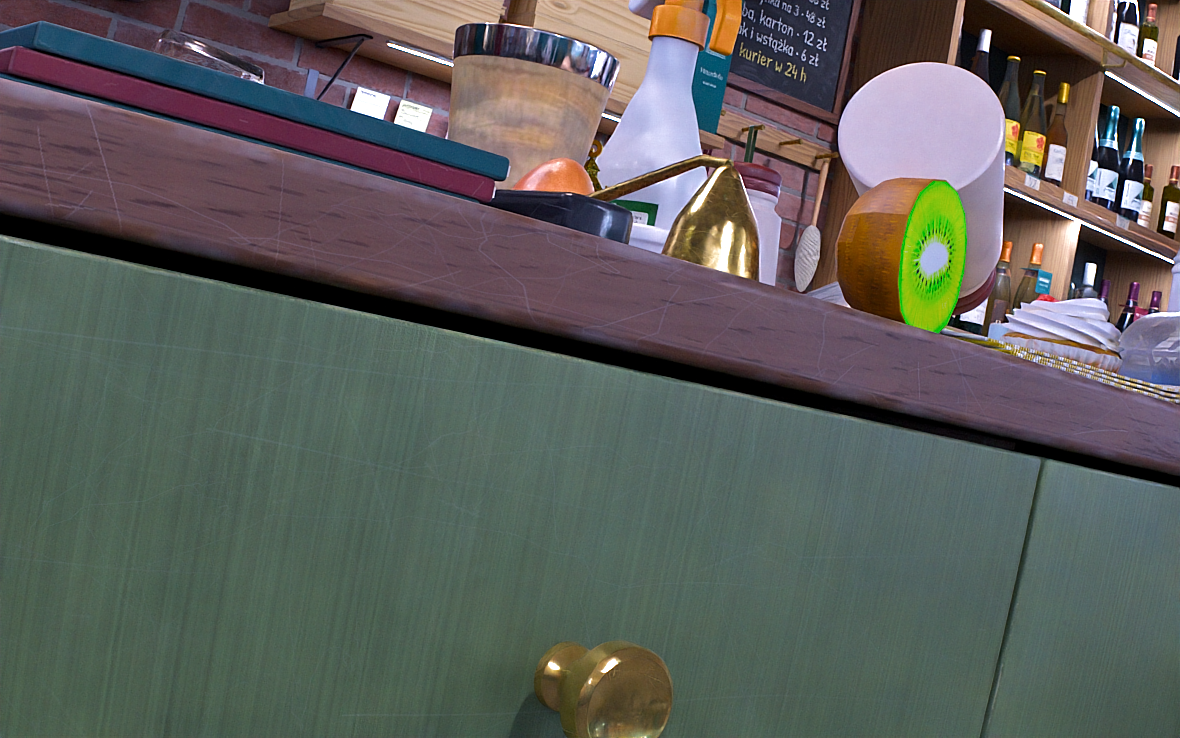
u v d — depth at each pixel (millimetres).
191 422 308
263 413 317
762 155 3660
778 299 396
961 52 4051
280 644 326
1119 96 4339
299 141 368
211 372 309
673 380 385
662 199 802
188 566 311
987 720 486
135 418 300
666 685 359
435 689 352
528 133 678
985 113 519
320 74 2937
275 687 326
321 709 334
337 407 328
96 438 295
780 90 3661
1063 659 506
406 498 341
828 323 408
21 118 273
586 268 358
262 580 322
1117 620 525
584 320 359
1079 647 512
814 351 406
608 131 3329
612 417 374
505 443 356
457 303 338
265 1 2842
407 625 345
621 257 364
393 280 327
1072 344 727
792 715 426
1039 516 486
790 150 3696
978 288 592
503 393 354
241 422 314
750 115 3624
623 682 351
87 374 293
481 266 340
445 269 335
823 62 3738
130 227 290
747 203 474
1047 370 472
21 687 290
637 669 353
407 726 348
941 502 454
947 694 469
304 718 331
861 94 540
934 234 490
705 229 465
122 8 2670
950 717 471
